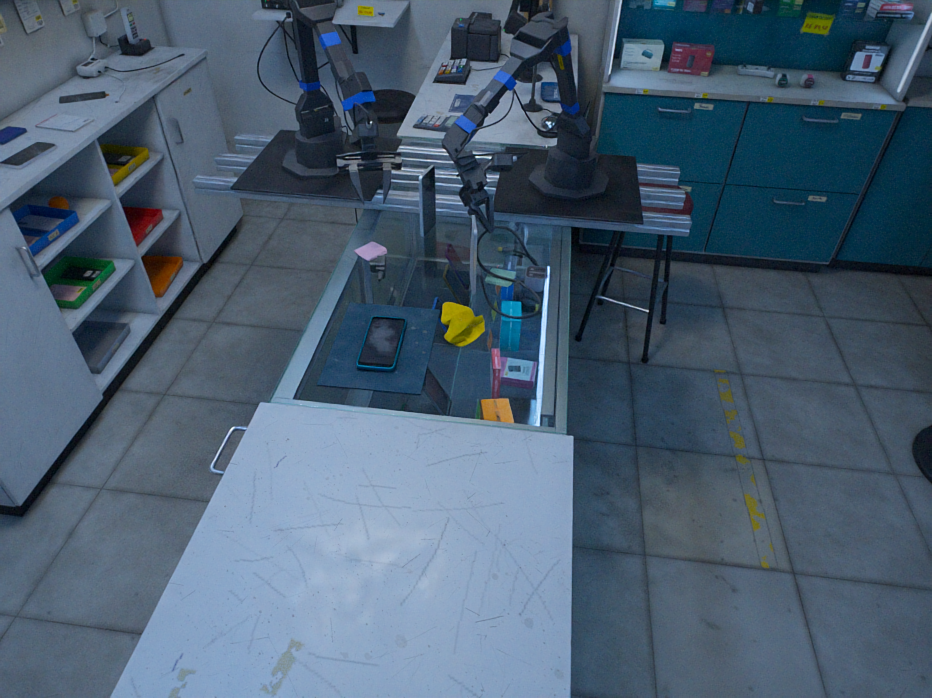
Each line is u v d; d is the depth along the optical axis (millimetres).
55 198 2299
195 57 2773
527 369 1901
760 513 2180
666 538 2102
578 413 2506
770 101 2677
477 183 1404
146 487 2214
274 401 1223
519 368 1904
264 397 2539
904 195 2934
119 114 2315
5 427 1949
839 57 2863
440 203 1703
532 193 1730
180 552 2034
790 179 2892
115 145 2640
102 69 2603
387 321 1373
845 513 2186
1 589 1933
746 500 2218
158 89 2531
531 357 1990
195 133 2846
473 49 2628
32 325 2016
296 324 2875
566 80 1556
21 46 2315
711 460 2345
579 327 2894
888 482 2286
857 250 3138
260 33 3123
